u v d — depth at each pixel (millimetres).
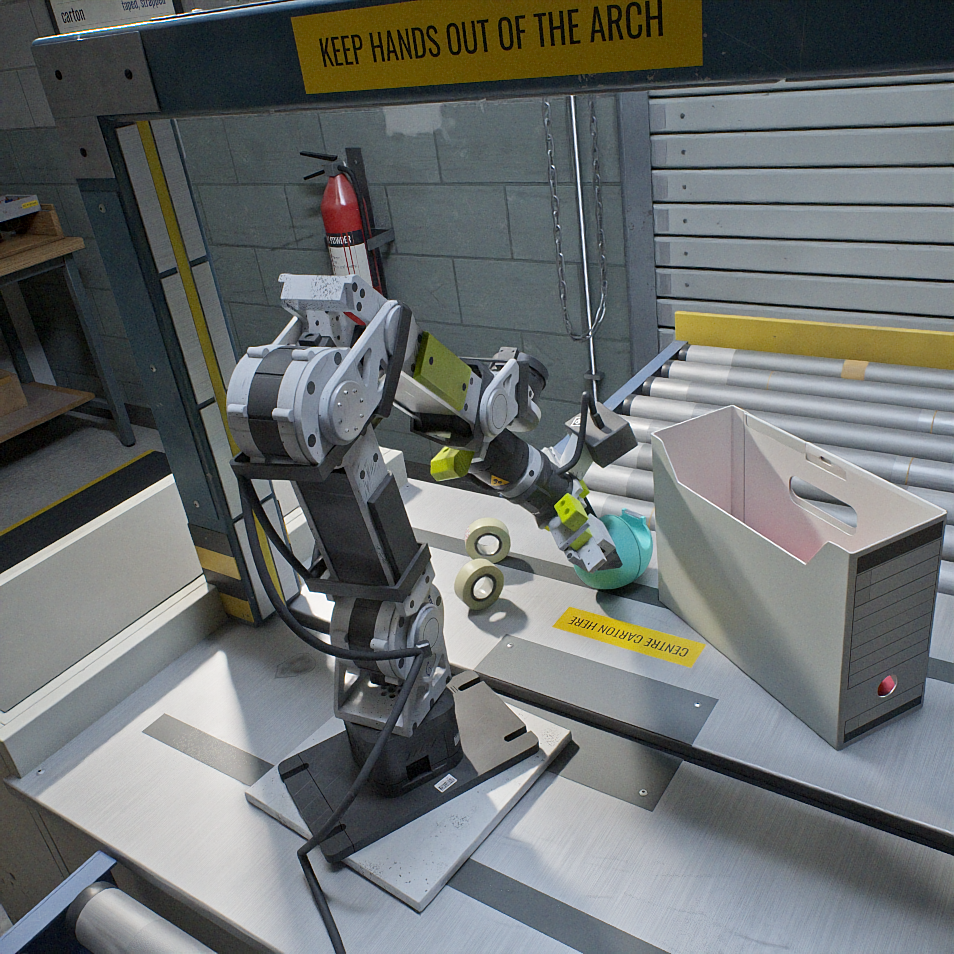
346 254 2668
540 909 711
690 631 976
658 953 668
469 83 595
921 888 686
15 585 1136
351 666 783
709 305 2202
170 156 871
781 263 2060
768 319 1605
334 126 2664
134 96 770
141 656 1007
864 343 1530
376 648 743
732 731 845
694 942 672
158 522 1230
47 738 929
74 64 792
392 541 712
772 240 2054
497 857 759
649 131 2066
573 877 733
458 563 1146
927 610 784
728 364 1616
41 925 768
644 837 757
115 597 1082
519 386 884
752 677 899
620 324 2444
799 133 1915
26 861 1055
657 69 526
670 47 516
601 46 537
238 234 3098
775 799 773
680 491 913
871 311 2013
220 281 3262
